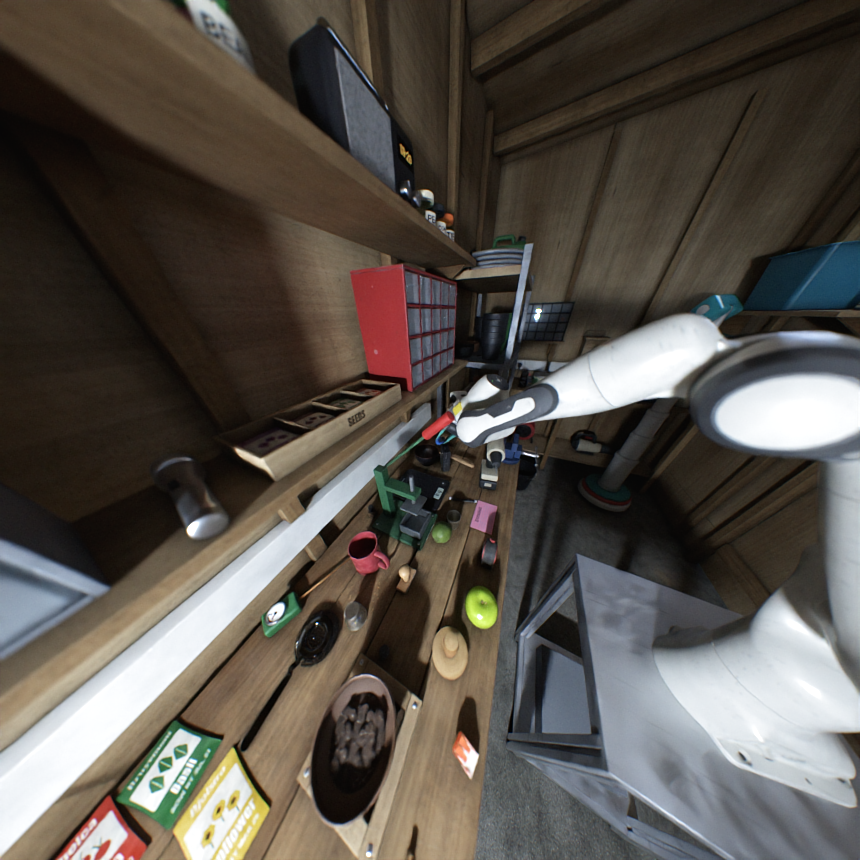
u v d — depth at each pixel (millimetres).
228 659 472
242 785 314
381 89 476
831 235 1082
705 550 1304
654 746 341
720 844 278
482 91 1011
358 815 248
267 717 370
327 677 409
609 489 1742
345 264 529
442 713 370
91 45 129
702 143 1185
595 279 1642
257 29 309
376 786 274
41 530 173
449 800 304
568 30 823
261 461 264
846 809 296
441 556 608
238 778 319
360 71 337
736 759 325
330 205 324
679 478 1646
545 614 801
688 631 414
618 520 1676
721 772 321
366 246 524
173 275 288
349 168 253
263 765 330
